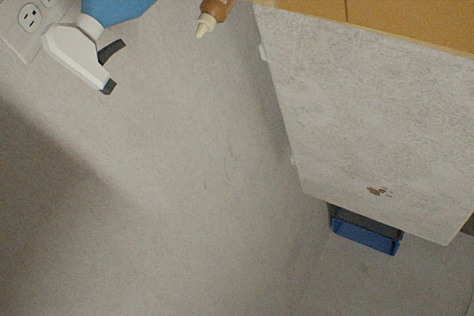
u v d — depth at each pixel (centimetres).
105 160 75.8
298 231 230.8
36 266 68.5
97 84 51.2
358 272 317.8
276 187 169.8
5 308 64.8
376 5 56.2
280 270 224.4
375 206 137.4
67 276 76.3
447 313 292.6
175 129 92.7
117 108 74.2
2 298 63.6
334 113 98.9
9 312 65.8
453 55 66.5
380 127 94.9
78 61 49.1
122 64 71.7
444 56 67.2
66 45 48.0
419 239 317.4
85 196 74.1
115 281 90.8
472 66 65.8
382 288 309.6
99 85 51.4
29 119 58.5
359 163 115.6
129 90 75.5
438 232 132.2
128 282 95.7
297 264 259.3
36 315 71.8
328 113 100.1
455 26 52.7
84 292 82.3
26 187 61.8
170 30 79.9
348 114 96.4
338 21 63.7
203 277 133.9
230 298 165.3
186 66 88.5
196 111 97.9
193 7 83.8
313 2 61.4
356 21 60.7
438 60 68.3
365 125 97.1
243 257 162.4
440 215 120.4
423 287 303.4
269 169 155.4
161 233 101.8
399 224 141.7
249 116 124.7
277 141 153.1
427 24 54.8
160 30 77.4
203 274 133.1
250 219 155.0
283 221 196.3
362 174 120.8
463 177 96.4
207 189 116.0
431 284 302.9
